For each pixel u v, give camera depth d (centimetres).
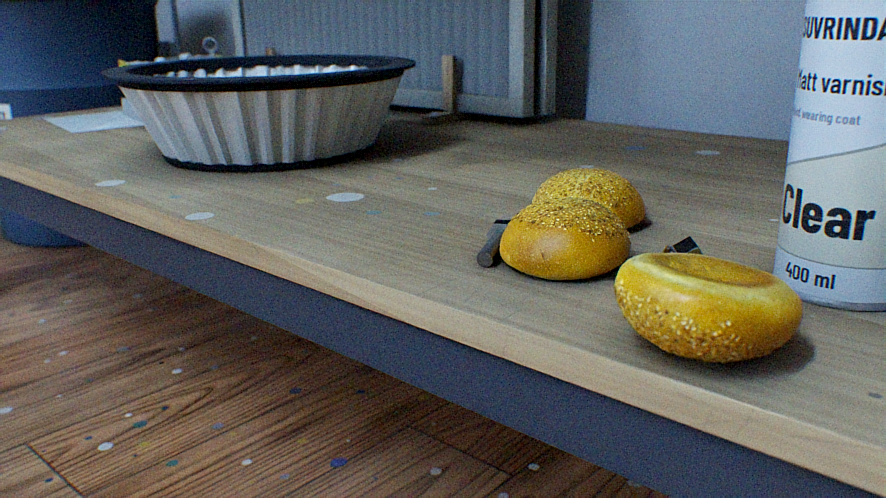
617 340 34.3
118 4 130.1
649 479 33.1
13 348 96.2
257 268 49.9
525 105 91.3
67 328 101.9
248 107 66.1
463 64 97.2
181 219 55.3
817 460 27.4
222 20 153.5
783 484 28.9
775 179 63.7
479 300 39.2
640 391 31.8
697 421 30.3
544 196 50.2
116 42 131.3
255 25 124.0
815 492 28.1
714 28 87.8
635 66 95.5
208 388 85.2
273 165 69.9
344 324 45.5
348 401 81.8
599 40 98.0
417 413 79.2
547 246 40.7
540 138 84.7
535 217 42.3
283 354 93.1
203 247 54.0
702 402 30.0
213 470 70.1
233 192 62.8
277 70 90.2
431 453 72.1
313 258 46.1
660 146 78.8
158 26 170.8
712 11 87.5
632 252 46.1
